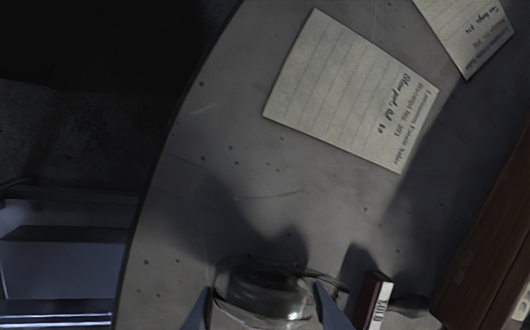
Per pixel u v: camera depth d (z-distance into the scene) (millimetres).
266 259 221
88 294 377
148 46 423
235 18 137
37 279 295
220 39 137
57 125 344
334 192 240
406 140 263
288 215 221
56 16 217
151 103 484
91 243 361
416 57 235
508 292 306
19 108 272
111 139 447
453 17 235
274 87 174
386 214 283
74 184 414
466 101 288
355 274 285
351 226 263
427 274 347
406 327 357
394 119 246
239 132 172
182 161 153
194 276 184
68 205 354
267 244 217
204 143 159
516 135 348
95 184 452
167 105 513
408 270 327
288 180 210
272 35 158
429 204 311
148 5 380
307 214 232
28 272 280
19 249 261
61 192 341
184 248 173
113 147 456
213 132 160
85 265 361
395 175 272
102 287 395
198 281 188
